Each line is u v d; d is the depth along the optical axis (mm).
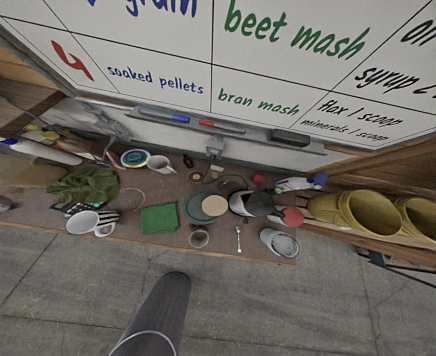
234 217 575
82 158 604
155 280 1090
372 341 1098
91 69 254
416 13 127
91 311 967
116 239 485
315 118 281
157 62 218
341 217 501
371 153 392
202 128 331
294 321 1090
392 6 125
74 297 987
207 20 157
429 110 221
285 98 245
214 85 243
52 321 922
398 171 477
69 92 321
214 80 233
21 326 894
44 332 896
